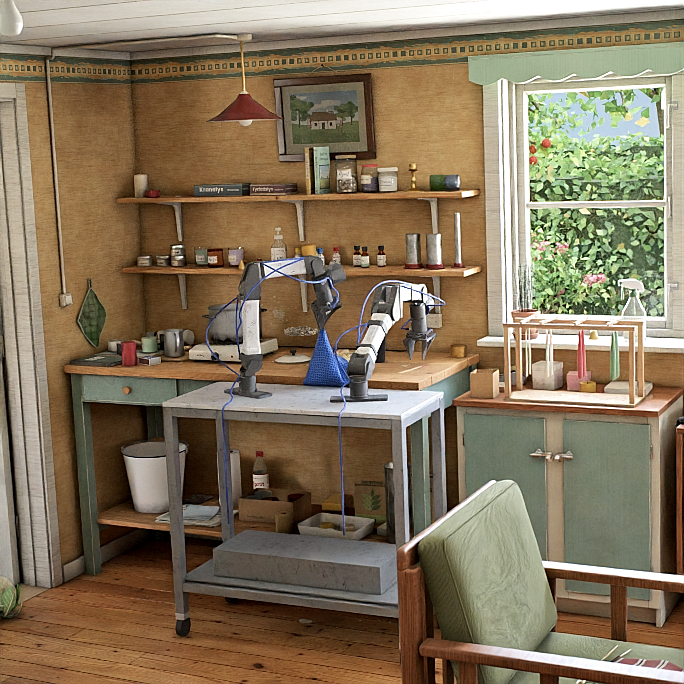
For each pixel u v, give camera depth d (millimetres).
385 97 5273
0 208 5191
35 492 5353
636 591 4699
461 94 5132
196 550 5819
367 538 5112
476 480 4903
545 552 4828
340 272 4776
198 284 5798
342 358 4901
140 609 5111
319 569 4604
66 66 5382
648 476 4613
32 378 5267
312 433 5663
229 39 5275
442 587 3167
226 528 5083
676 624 4734
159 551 5826
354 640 4709
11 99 5088
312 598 4555
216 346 5321
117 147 5715
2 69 5035
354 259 5351
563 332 5168
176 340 5366
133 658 4627
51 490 5364
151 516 5534
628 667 2974
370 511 5298
